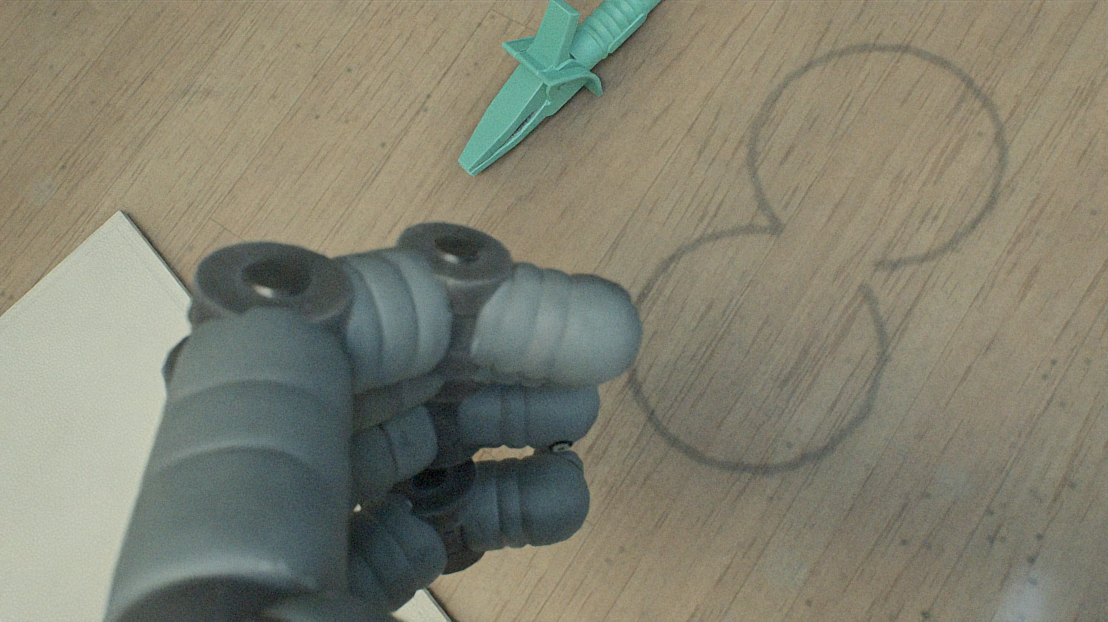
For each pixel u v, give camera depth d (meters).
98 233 0.303
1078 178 0.249
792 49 0.277
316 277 0.079
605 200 0.275
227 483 0.056
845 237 0.257
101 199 0.313
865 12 0.276
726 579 0.238
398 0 0.312
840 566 0.233
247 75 0.316
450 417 0.123
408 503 0.128
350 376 0.075
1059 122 0.255
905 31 0.272
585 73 0.267
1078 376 0.235
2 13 0.347
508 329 0.089
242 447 0.059
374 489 0.118
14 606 0.270
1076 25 0.262
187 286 0.296
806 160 0.266
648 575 0.242
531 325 0.090
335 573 0.056
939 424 0.238
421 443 0.120
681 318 0.260
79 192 0.315
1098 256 0.242
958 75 0.265
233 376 0.065
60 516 0.276
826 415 0.245
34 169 0.322
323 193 0.296
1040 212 0.249
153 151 0.314
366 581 0.121
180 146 0.313
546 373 0.093
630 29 0.276
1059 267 0.244
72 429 0.284
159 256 0.300
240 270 0.077
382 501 0.129
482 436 0.124
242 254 0.079
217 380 0.065
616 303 0.092
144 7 0.334
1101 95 0.255
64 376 0.290
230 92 0.315
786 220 0.262
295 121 0.306
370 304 0.080
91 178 0.316
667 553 0.242
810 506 0.239
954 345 0.243
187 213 0.304
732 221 0.265
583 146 0.282
